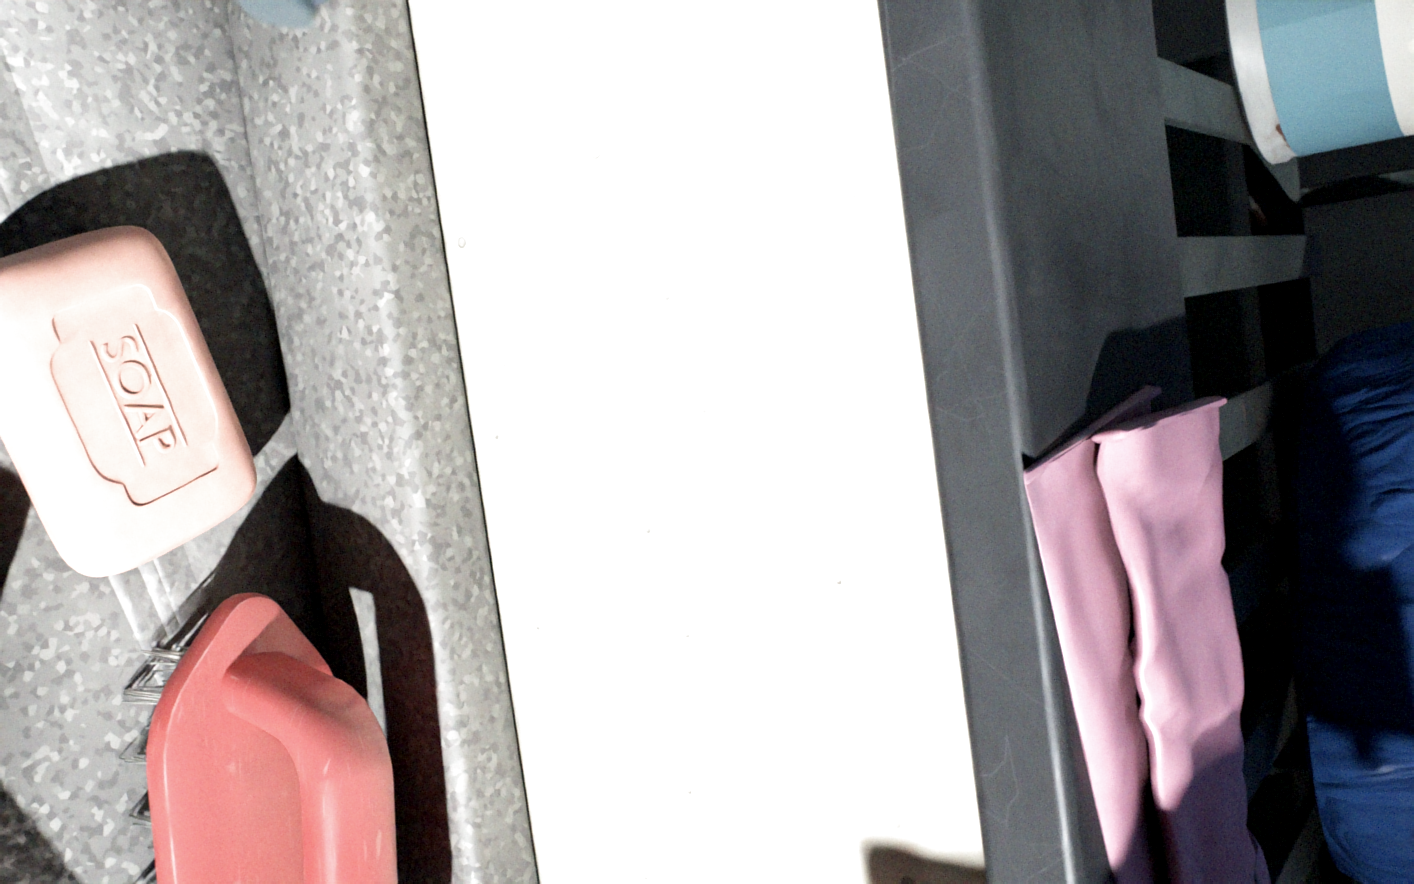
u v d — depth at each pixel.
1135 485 0.302
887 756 0.323
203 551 0.386
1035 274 0.287
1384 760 0.436
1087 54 0.328
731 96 0.325
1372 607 0.445
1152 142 0.371
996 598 0.286
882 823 0.327
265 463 0.406
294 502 0.414
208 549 0.387
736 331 0.334
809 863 0.343
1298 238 0.551
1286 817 2.162
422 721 0.391
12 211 0.347
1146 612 0.299
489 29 0.374
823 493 0.324
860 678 0.325
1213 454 0.358
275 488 0.408
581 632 0.385
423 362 0.385
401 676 0.394
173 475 0.351
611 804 0.387
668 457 0.354
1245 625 2.224
